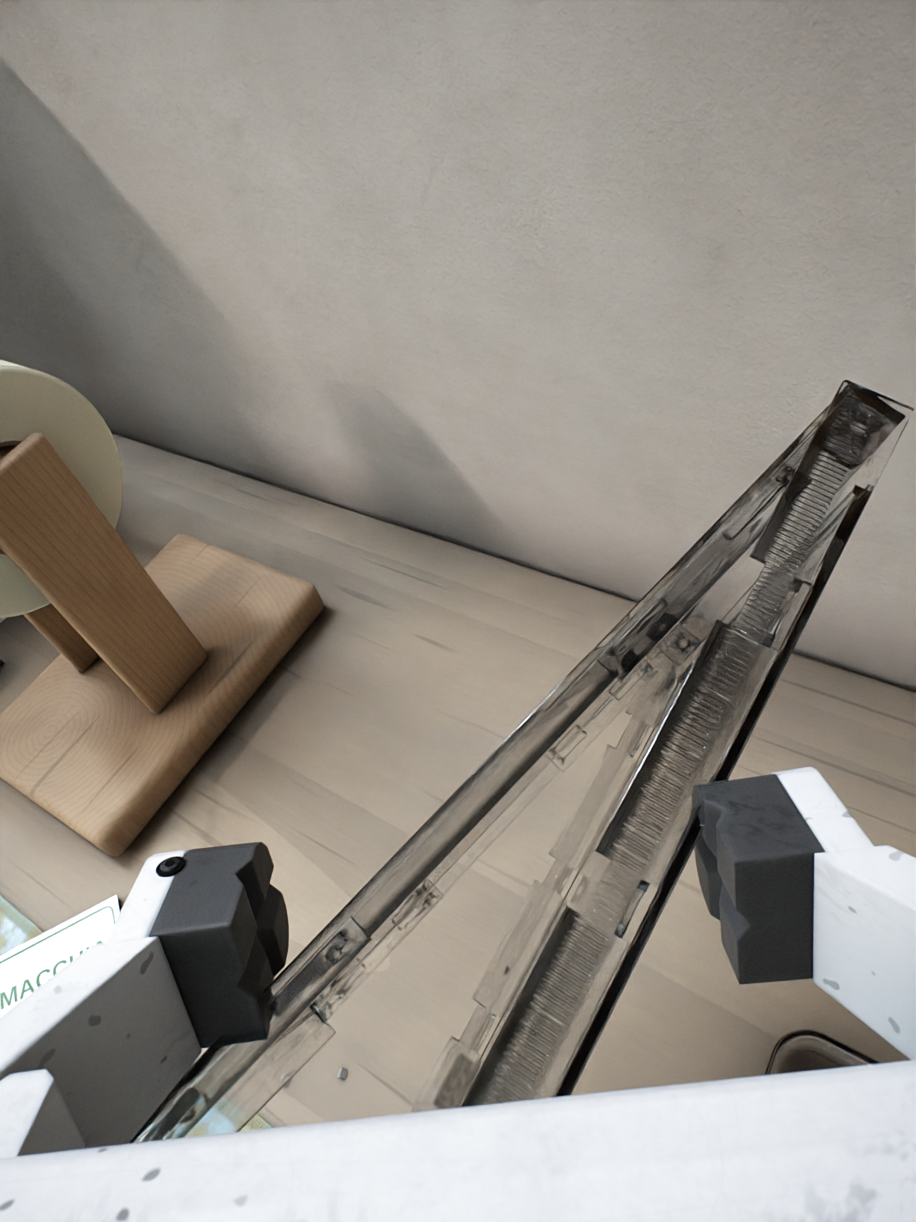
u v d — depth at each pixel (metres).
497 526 0.402
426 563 0.425
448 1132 0.058
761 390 0.263
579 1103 0.058
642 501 0.332
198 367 0.445
